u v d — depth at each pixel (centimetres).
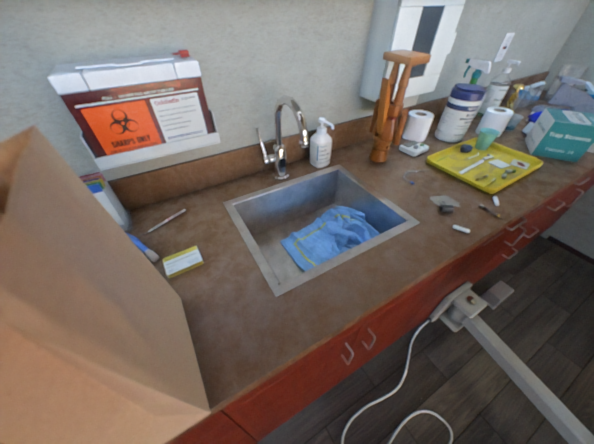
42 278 15.4
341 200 91.8
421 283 71.7
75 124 54.7
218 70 62.5
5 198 24.7
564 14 124.9
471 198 73.9
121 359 20.5
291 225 88.4
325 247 78.5
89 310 18.7
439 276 79.0
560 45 141.3
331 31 70.9
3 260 13.4
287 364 42.5
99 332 19.0
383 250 59.1
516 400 109.8
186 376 32.9
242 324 46.1
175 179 72.2
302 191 84.4
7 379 17.0
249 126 75.6
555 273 159.4
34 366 18.5
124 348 21.4
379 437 101.0
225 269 55.4
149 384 23.4
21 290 13.8
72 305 17.3
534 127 98.0
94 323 18.8
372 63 79.8
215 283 52.7
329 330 45.1
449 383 114.8
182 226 65.9
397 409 107.8
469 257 85.8
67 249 19.1
